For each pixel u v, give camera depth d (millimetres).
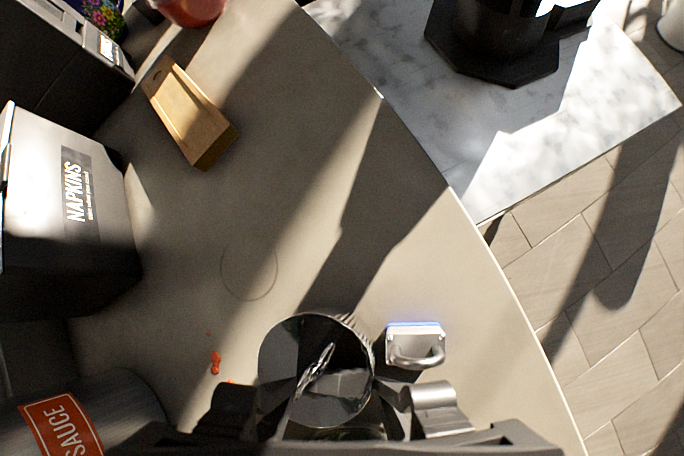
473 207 295
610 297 857
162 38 334
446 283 202
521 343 181
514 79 291
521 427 73
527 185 282
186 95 269
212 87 285
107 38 285
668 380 717
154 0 236
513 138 292
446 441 74
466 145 306
